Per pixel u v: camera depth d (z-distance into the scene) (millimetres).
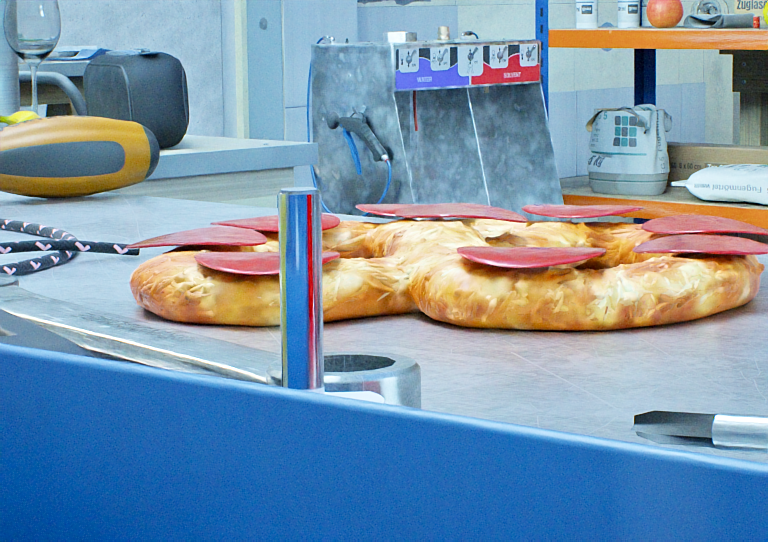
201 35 5988
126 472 244
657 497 195
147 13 5840
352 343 465
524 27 6971
